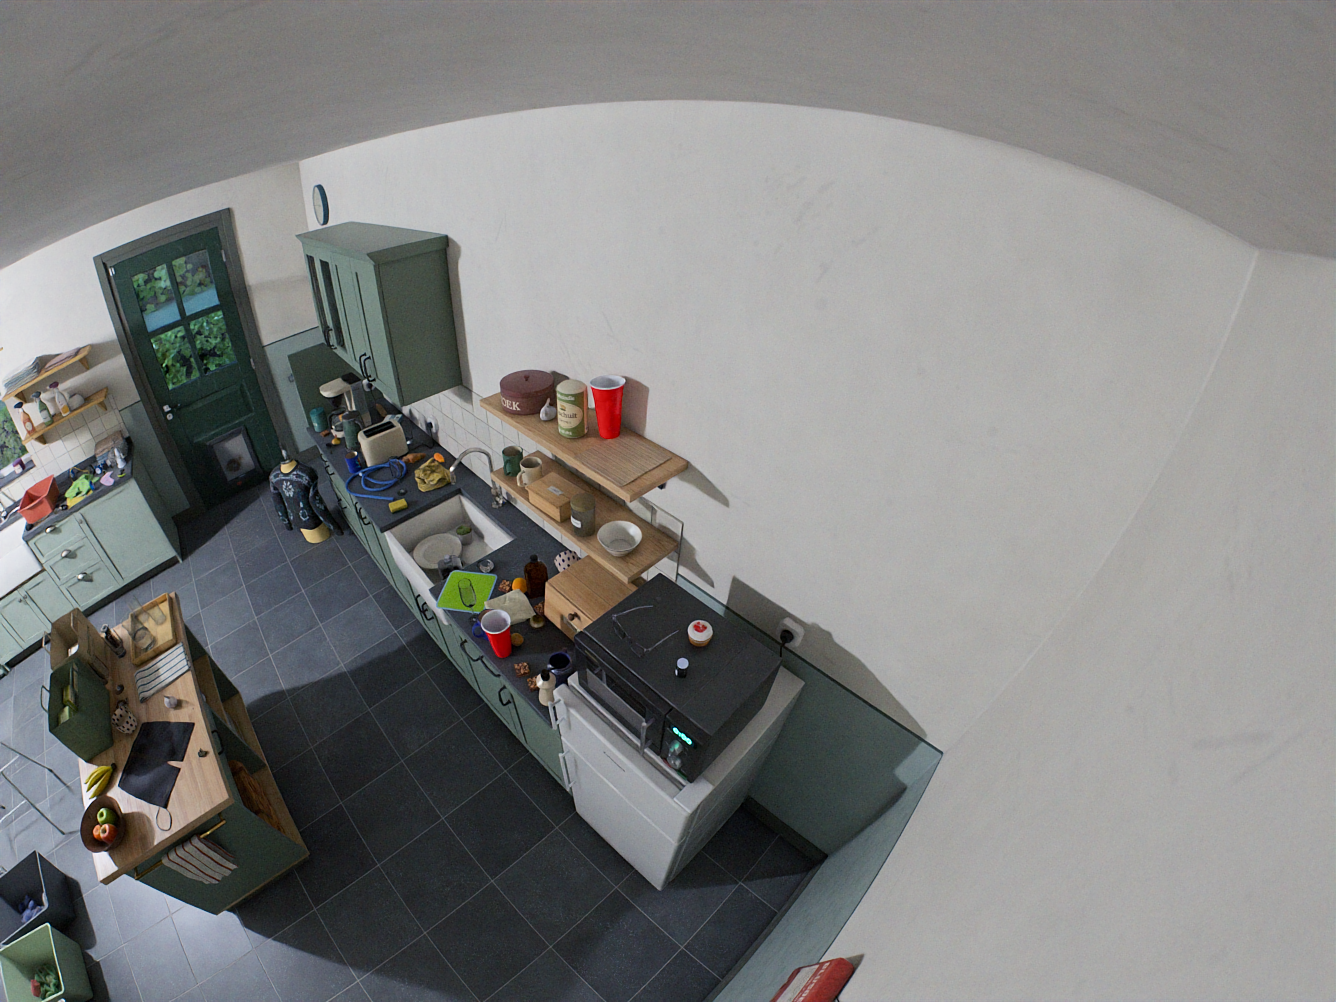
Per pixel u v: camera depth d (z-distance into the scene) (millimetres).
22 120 123
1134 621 532
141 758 1300
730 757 1361
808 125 838
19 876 1044
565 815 2235
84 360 2322
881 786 1558
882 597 1252
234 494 3906
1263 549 277
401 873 1912
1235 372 434
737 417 1337
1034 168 606
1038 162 596
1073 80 216
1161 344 579
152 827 1126
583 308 1558
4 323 1703
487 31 341
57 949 884
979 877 535
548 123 1277
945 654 1176
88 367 2392
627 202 1242
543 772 2399
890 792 1538
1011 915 388
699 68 550
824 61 405
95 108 190
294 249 3355
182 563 3216
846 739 1586
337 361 3031
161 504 3254
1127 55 138
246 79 311
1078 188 570
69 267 1982
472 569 2203
